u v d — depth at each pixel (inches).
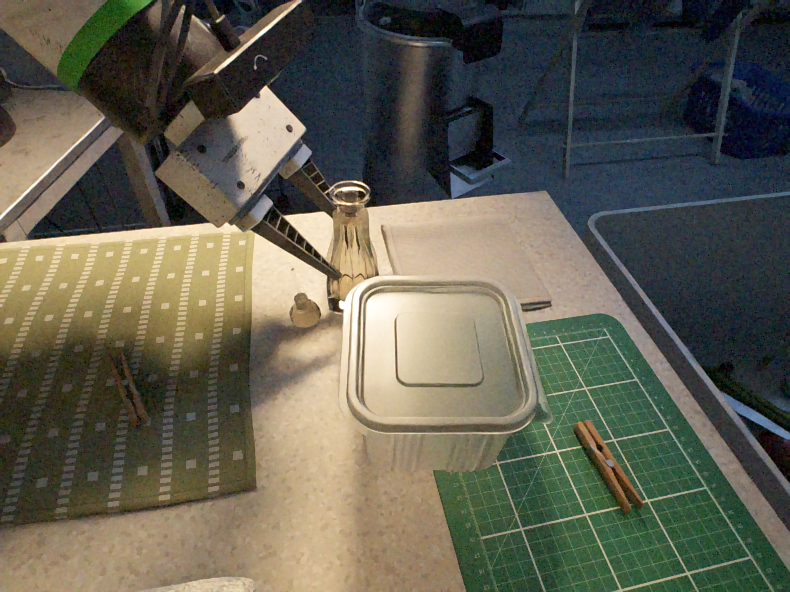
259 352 18.20
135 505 14.20
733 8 81.31
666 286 32.05
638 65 129.41
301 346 18.46
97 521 14.00
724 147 99.77
